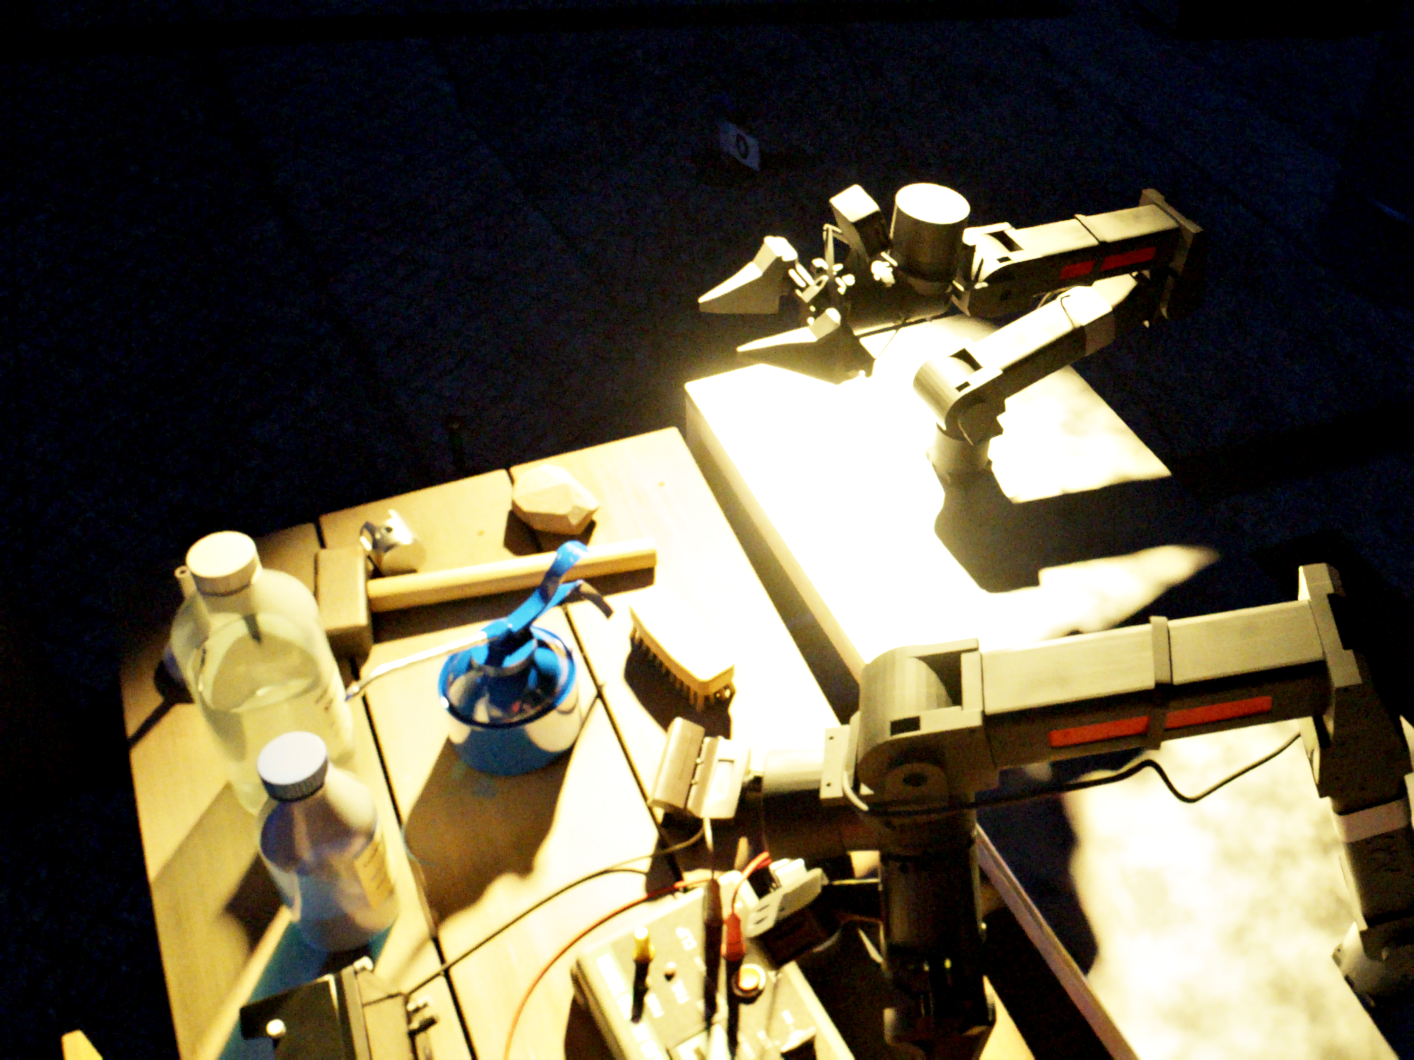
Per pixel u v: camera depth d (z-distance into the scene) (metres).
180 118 2.384
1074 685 0.671
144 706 0.907
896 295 1.080
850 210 1.015
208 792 0.874
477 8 3.002
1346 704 0.678
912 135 3.060
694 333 2.313
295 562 1.045
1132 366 2.581
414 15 2.904
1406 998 0.980
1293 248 3.109
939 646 0.682
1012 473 1.326
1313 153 3.538
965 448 1.269
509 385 2.088
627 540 1.167
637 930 0.817
